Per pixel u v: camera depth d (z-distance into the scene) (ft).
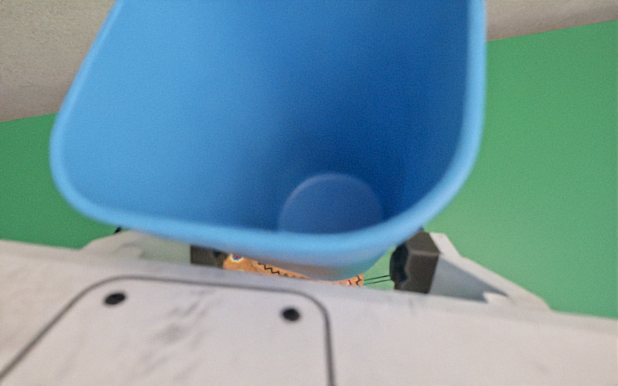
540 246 1.470
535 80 1.771
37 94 1.690
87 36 1.442
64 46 1.463
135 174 0.216
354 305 0.178
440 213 1.487
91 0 1.297
